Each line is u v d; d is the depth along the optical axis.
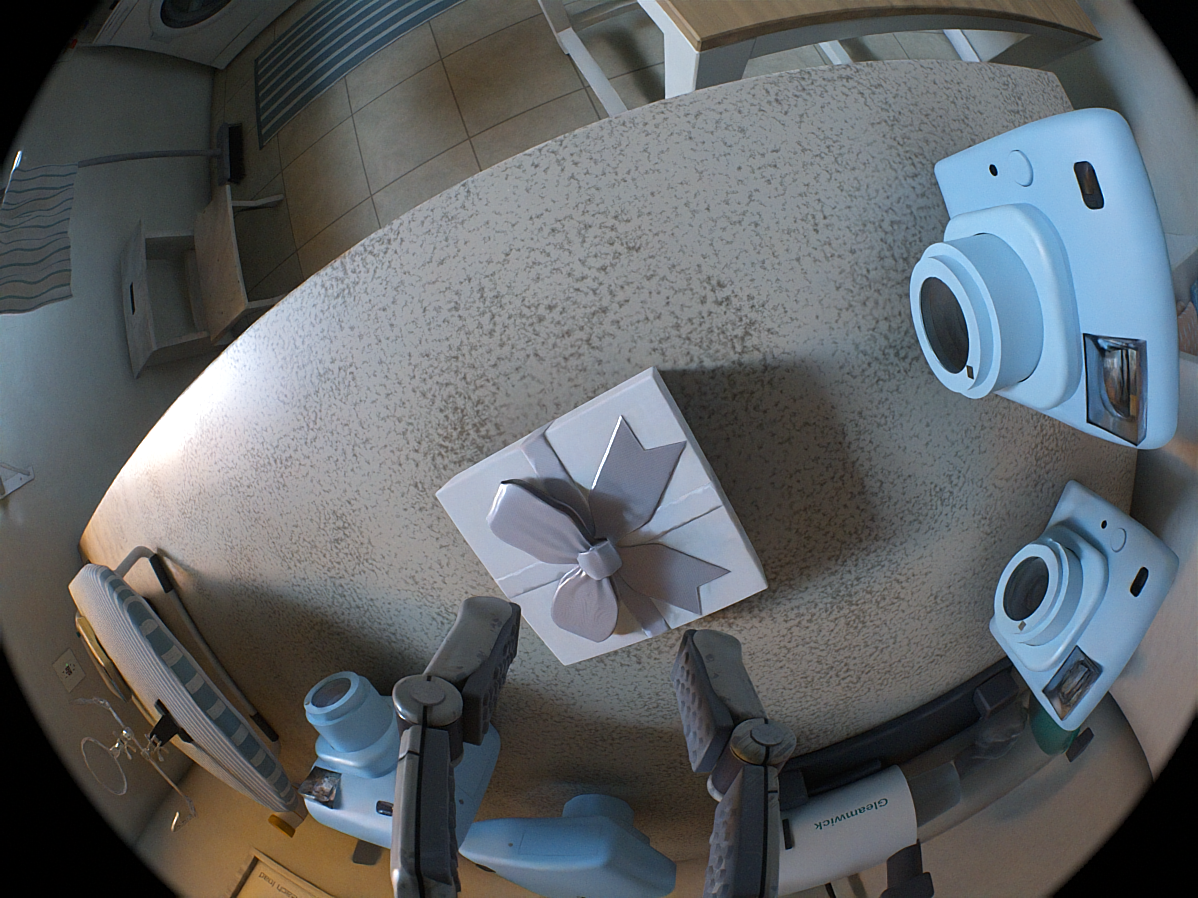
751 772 0.055
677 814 0.259
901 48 0.815
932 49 0.793
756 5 0.174
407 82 0.978
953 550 0.192
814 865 0.149
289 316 0.199
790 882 0.146
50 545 0.286
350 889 0.231
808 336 0.179
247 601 0.254
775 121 0.161
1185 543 0.091
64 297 0.303
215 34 0.702
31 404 0.293
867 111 0.153
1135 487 0.180
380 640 0.238
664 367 0.188
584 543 0.155
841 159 0.161
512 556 0.169
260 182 1.072
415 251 0.187
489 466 0.162
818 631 0.208
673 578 0.164
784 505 0.195
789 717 0.224
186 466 0.234
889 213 0.163
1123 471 0.167
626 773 0.247
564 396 0.193
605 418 0.154
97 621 0.198
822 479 0.191
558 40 0.853
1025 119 0.135
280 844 0.281
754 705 0.074
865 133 0.156
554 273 0.184
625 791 0.253
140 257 0.641
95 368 0.573
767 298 0.178
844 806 0.181
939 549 0.193
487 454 0.203
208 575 0.258
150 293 0.814
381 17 0.917
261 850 0.243
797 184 0.166
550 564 0.168
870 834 0.150
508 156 1.013
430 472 0.208
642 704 0.228
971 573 0.194
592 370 0.190
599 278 0.183
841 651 0.210
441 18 0.921
